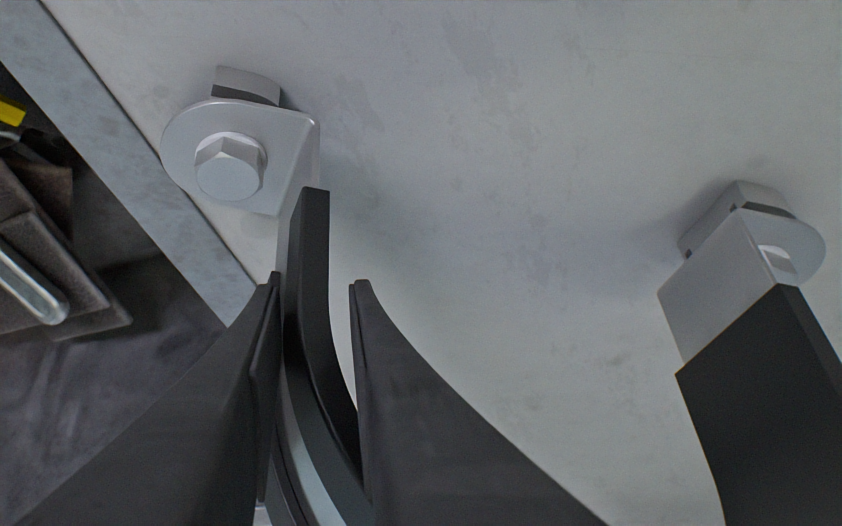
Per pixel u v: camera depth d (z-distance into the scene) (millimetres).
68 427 493
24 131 495
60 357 540
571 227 247
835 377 169
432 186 237
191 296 527
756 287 197
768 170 226
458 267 263
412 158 229
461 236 252
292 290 156
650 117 214
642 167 227
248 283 272
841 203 233
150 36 204
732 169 226
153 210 248
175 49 206
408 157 229
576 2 191
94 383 510
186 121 199
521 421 332
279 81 212
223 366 108
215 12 198
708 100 209
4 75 446
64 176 471
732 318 203
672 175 229
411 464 76
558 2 191
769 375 184
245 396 104
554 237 250
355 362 121
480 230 250
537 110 215
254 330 126
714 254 215
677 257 254
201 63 209
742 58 200
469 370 306
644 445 341
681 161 225
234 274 268
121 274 573
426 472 74
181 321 515
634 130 218
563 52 201
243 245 261
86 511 70
